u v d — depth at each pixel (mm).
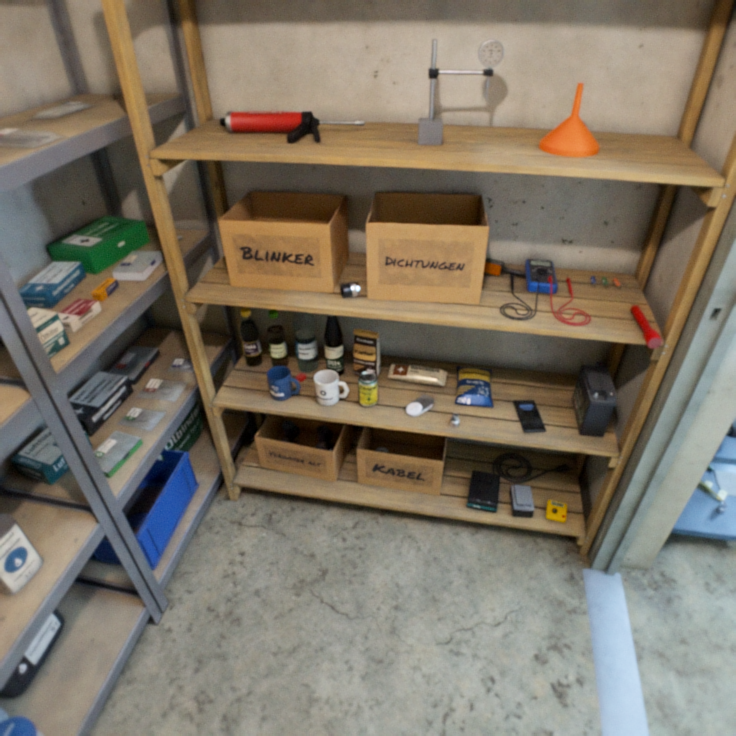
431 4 1296
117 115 1290
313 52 1417
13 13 1324
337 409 1748
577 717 1459
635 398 1589
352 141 1314
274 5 1363
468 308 1454
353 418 1711
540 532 1971
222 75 1498
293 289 1547
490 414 1718
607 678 1538
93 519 1366
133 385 1823
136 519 1889
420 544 1939
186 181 1724
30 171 1013
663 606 1720
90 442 1574
